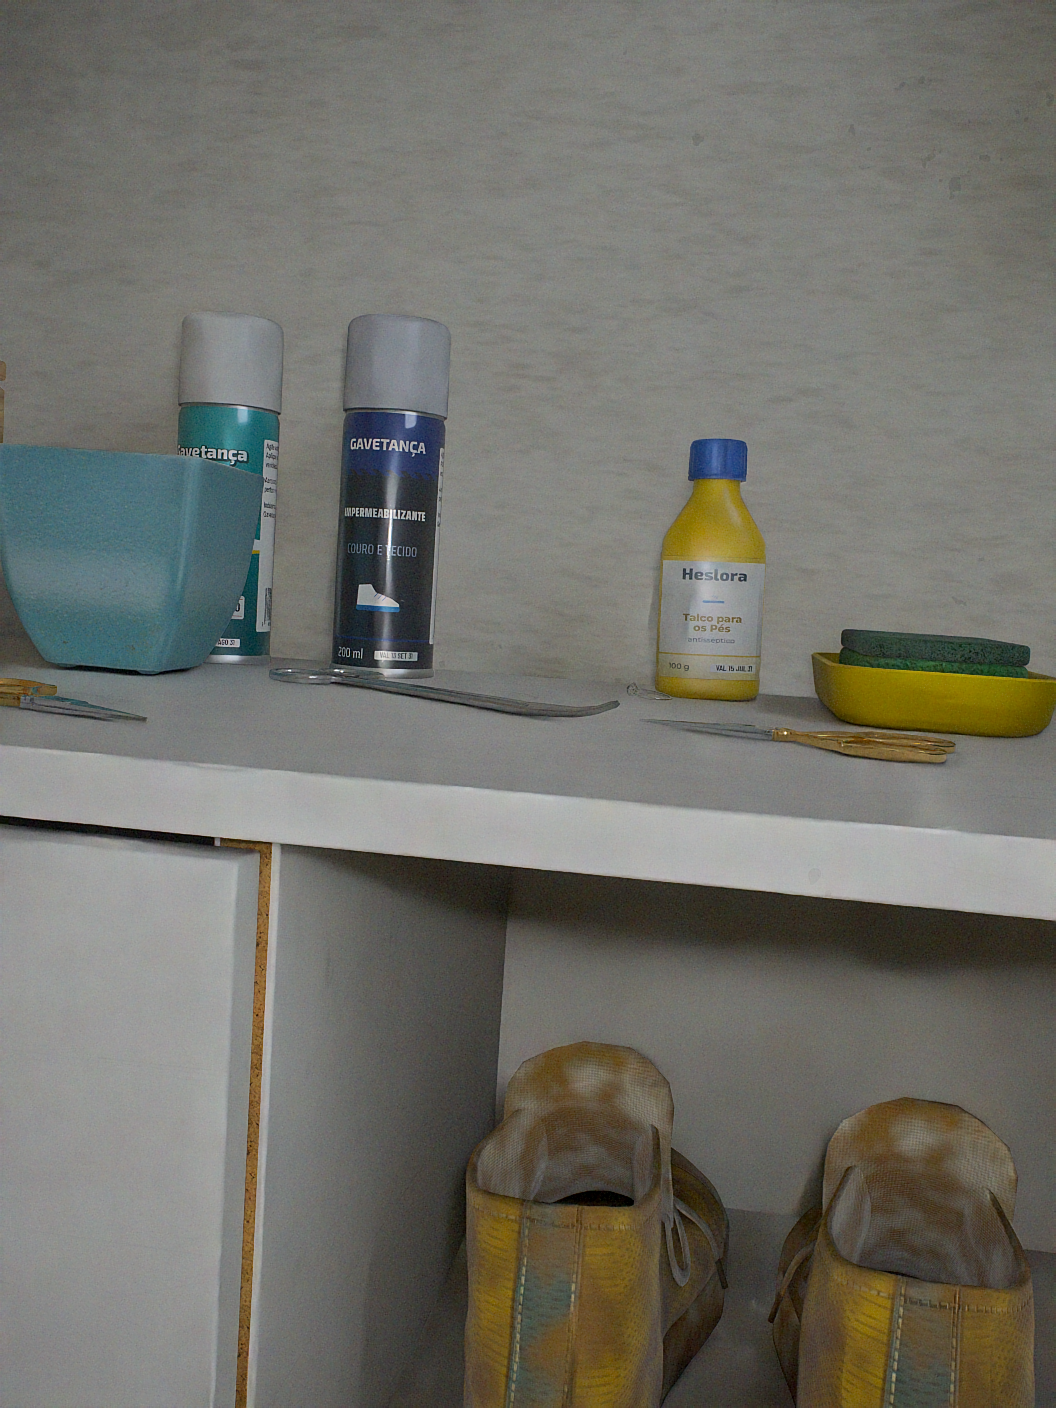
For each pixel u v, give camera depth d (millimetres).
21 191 715
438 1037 530
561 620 684
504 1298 390
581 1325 385
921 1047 645
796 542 660
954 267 638
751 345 657
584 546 679
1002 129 629
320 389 696
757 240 652
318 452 699
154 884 314
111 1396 327
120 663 531
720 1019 661
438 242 679
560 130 664
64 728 362
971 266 636
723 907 656
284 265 693
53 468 512
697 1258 521
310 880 353
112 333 713
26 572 521
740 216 653
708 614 584
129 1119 320
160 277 705
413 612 602
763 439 659
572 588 681
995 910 287
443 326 599
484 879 603
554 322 672
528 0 661
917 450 647
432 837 307
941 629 652
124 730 366
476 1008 608
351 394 597
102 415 718
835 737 446
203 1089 316
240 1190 329
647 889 662
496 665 691
